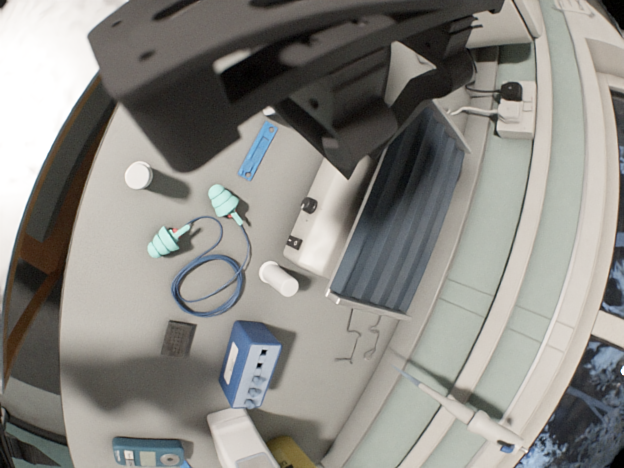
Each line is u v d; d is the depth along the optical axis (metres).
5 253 0.230
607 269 0.325
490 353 0.397
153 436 0.338
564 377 0.342
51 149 0.253
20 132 0.212
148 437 0.333
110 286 0.276
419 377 0.507
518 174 0.452
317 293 0.437
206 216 0.320
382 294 0.340
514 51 0.476
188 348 0.345
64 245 0.722
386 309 0.348
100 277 0.268
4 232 0.225
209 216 0.323
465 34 0.072
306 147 0.369
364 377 0.567
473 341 0.445
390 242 0.339
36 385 0.829
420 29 0.058
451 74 0.080
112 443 0.286
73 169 0.640
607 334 0.287
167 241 0.277
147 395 0.324
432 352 0.506
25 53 0.171
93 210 0.250
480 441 0.350
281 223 0.377
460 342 0.466
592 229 0.303
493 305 0.423
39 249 0.667
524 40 0.354
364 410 0.559
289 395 0.463
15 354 0.322
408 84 0.098
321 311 0.451
